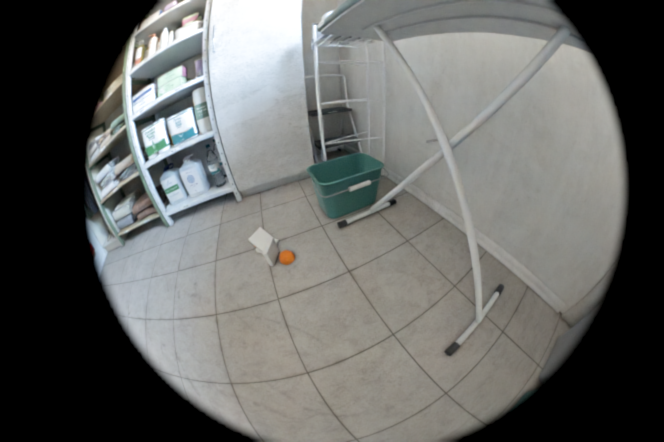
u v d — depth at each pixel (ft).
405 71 1.240
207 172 3.922
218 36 1.559
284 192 3.695
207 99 2.147
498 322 1.129
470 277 1.783
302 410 0.540
